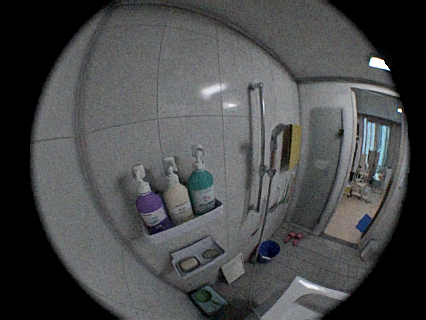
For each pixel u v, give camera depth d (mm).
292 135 787
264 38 448
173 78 299
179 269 362
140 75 231
